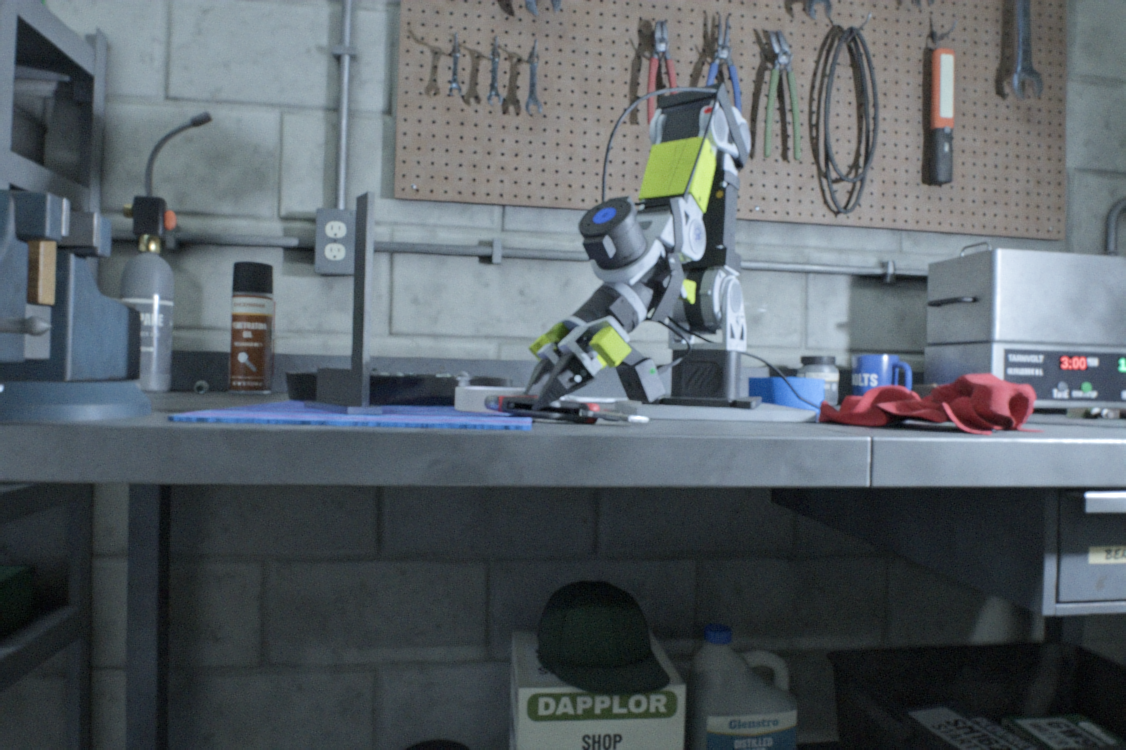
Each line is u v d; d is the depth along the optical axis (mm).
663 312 742
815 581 1462
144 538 1183
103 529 1272
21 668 1056
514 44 1349
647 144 1385
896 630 1488
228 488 1302
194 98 1291
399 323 1344
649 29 1385
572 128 1365
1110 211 1555
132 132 1277
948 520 837
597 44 1371
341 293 1329
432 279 1352
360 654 1336
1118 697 1241
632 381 746
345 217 1284
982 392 726
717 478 617
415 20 1323
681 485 613
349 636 1333
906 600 1490
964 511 810
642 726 1039
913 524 902
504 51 1346
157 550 1186
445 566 1357
